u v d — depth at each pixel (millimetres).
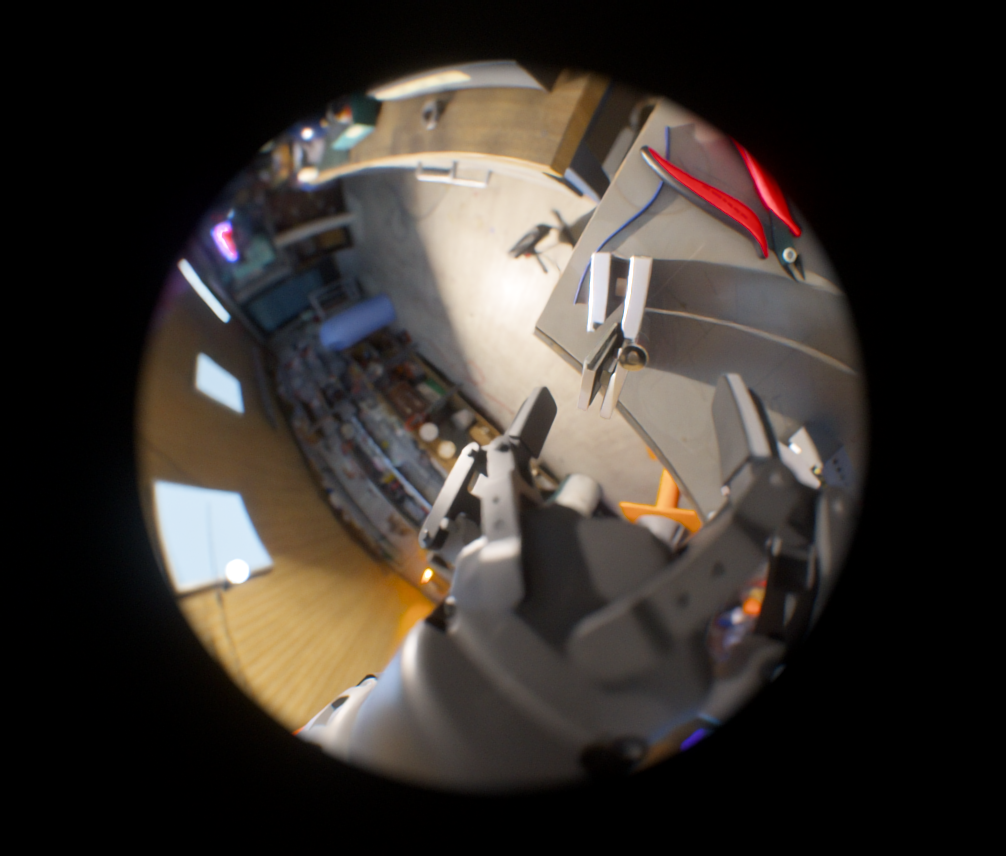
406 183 547
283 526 750
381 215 845
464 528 71
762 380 64
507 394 1706
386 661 525
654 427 180
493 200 525
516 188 436
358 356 2436
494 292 992
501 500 56
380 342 2639
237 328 1009
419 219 771
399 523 1723
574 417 1333
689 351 106
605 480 1580
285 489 1024
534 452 91
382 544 1609
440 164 142
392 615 982
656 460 1021
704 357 98
